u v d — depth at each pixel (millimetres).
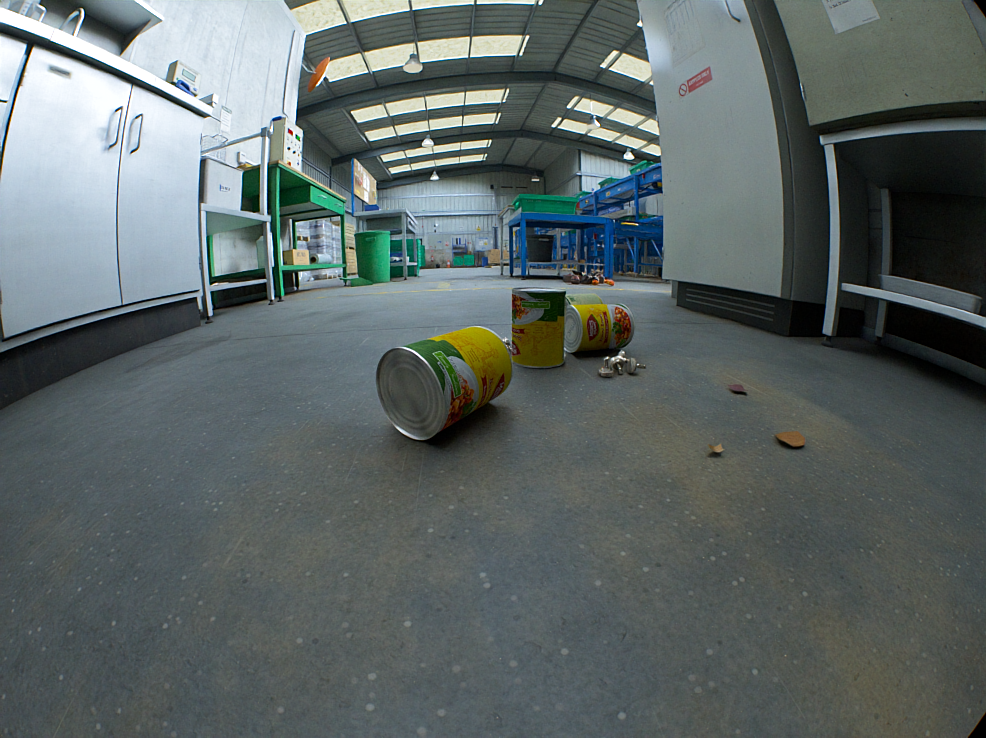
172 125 663
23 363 292
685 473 207
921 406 215
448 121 11524
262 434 272
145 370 481
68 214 362
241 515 168
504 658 99
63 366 428
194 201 894
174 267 843
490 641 107
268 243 1581
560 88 8983
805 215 573
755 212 668
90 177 402
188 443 243
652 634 100
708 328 749
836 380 353
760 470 194
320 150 11406
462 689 86
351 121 9523
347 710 73
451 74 7820
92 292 496
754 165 624
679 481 200
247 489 194
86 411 279
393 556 153
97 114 340
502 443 266
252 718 58
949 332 325
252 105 1875
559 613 119
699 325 788
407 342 621
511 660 98
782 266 612
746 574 115
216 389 384
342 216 2971
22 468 124
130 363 542
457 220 19596
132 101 447
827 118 371
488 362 291
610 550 151
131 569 101
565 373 431
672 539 151
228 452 237
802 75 379
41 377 351
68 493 130
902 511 98
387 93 7728
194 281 963
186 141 762
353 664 93
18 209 199
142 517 141
